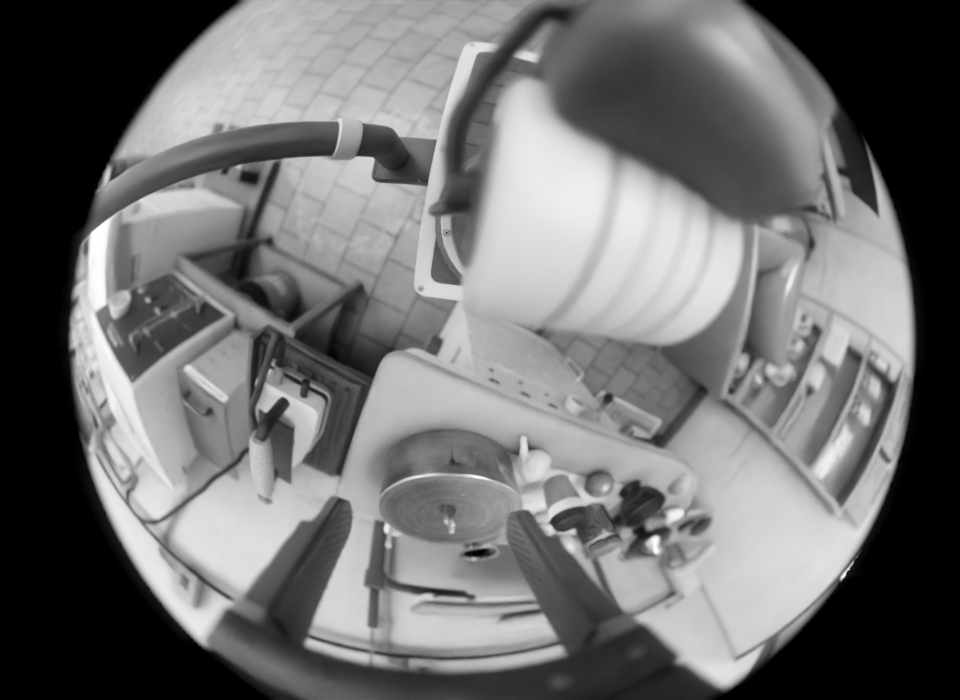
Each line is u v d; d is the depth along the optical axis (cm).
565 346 140.8
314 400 29.9
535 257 5.2
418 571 60.8
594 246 5.1
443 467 29.7
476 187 6.9
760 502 85.0
